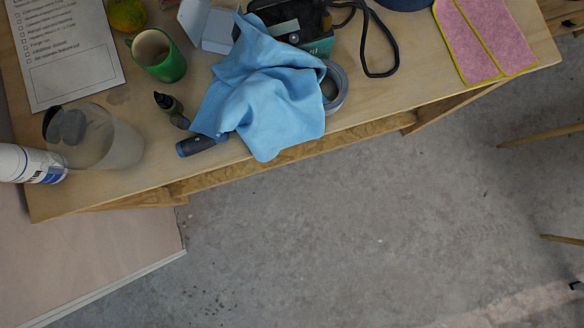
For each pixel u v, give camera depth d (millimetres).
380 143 1536
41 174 604
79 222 835
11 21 716
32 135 685
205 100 686
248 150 672
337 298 1447
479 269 1453
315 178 1520
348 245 1477
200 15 656
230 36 684
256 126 582
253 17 575
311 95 596
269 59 584
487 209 1487
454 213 1487
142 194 1062
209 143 650
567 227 1470
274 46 559
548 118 1537
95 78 695
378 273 1458
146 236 1159
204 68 697
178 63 646
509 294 1436
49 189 669
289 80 621
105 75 695
